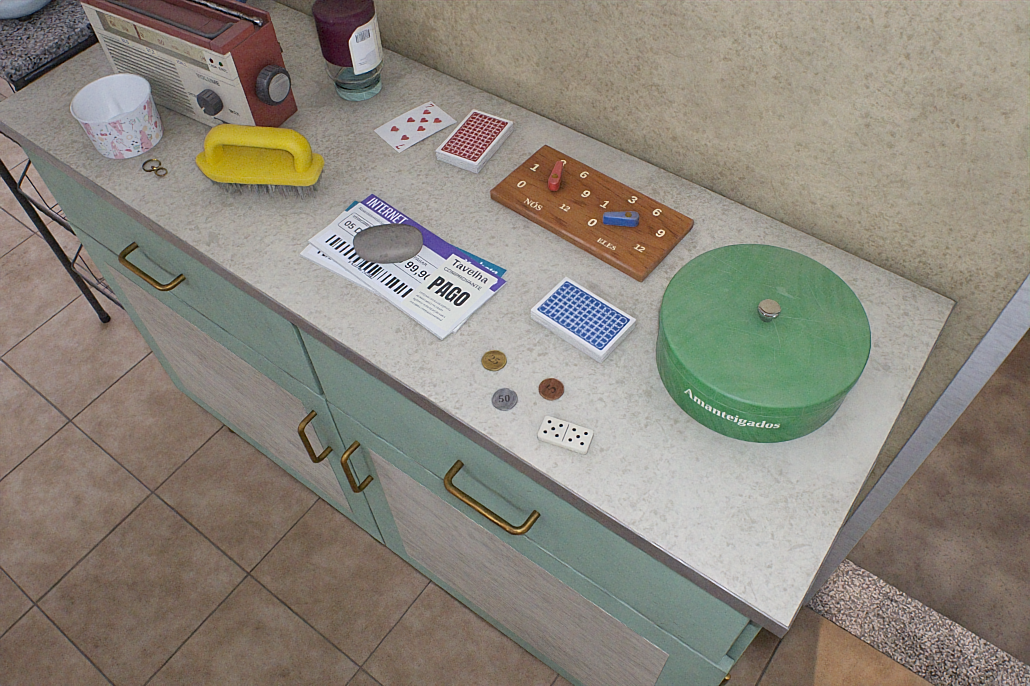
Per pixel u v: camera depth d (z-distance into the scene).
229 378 1.250
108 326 1.927
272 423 1.279
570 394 0.762
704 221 0.894
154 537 1.598
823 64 0.740
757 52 0.774
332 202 0.927
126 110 1.026
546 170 0.929
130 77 0.990
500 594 1.133
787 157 0.837
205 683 1.427
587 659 1.089
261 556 1.570
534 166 0.934
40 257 2.071
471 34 1.000
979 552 1.535
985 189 0.724
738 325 0.720
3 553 1.582
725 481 0.704
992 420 1.710
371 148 0.982
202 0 0.936
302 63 1.093
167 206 0.931
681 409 0.749
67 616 1.504
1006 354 0.828
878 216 0.817
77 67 1.106
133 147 0.976
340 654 1.454
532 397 0.761
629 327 0.792
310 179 0.897
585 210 0.888
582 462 0.719
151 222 0.920
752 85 0.803
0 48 1.108
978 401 1.739
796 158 0.831
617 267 0.849
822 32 0.719
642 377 0.771
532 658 1.443
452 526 1.043
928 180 0.754
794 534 0.673
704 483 0.703
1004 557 1.527
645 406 0.752
